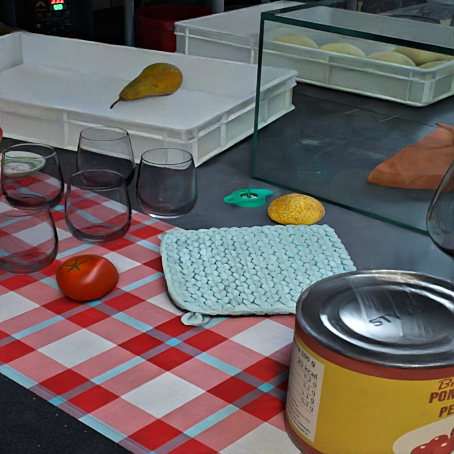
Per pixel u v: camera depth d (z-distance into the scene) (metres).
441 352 0.654
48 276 1.009
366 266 1.055
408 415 0.664
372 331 0.680
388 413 0.664
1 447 0.738
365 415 0.670
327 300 0.722
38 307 0.945
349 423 0.682
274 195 1.245
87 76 1.743
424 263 1.066
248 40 1.804
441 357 0.649
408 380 0.642
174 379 0.832
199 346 0.884
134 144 1.321
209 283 0.955
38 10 3.477
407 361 0.643
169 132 1.281
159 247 1.084
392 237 1.130
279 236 1.061
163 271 1.027
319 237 1.059
